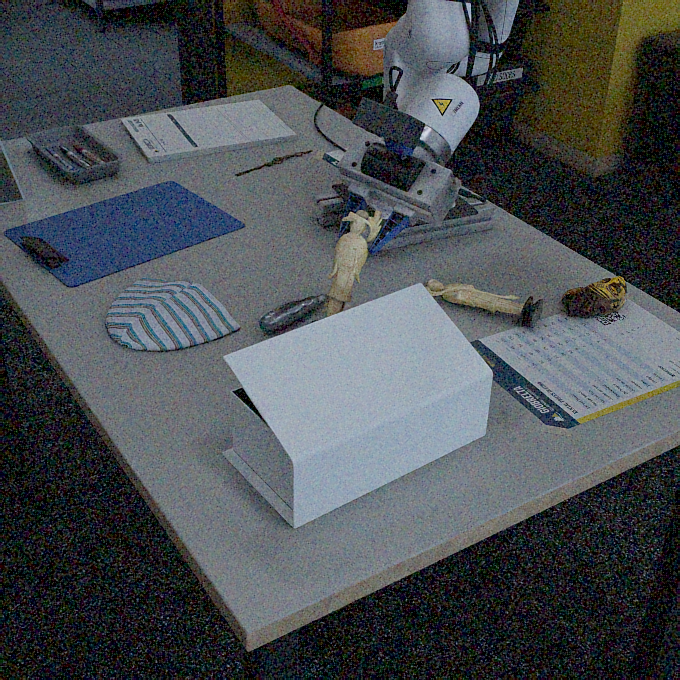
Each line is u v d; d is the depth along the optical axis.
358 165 1.214
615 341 1.367
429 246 1.591
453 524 1.067
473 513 1.081
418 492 1.108
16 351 2.638
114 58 4.670
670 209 3.404
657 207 3.416
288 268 1.525
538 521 2.129
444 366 1.131
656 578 1.532
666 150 3.473
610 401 1.253
